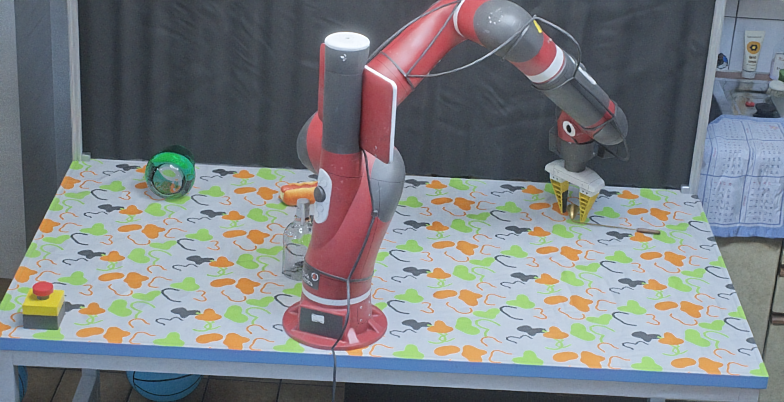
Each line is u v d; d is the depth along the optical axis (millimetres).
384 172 2978
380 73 3158
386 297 3237
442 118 3761
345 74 2858
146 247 3382
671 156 3804
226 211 3569
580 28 3654
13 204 4614
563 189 3615
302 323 3056
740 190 3863
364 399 4246
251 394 4359
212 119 3761
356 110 2896
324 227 2982
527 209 3670
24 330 3033
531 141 3782
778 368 4099
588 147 3502
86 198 3590
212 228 3485
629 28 3659
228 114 3759
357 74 2866
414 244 3469
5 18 4374
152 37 3672
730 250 3960
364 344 3043
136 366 3041
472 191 3746
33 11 4577
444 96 3737
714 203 3880
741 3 4283
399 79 3163
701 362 3066
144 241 3408
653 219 3658
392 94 2816
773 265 3974
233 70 3711
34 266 3274
